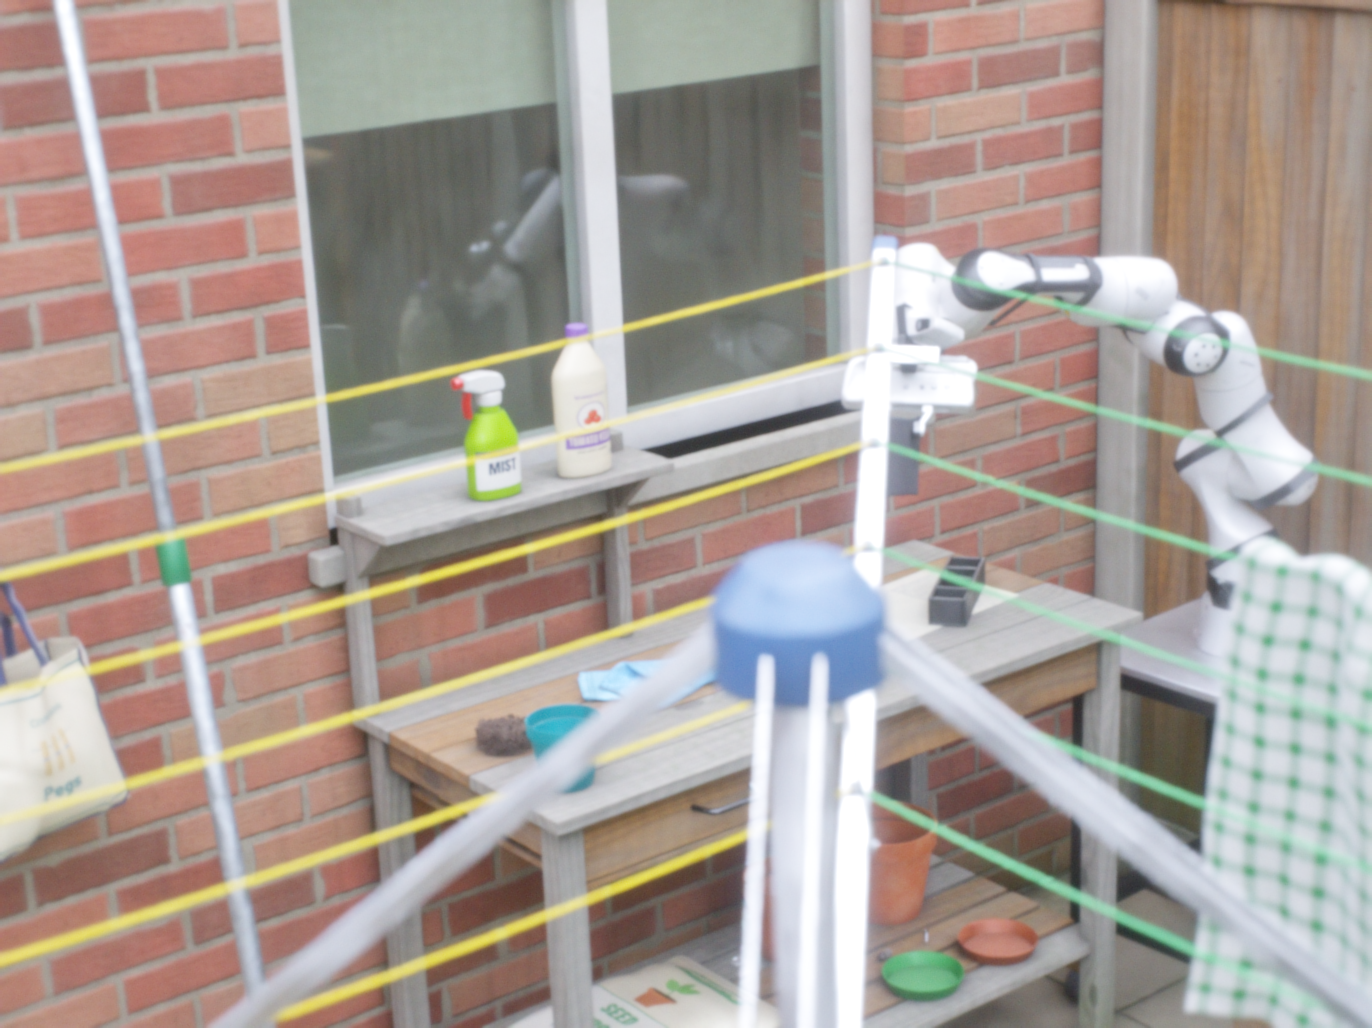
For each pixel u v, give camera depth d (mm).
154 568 3425
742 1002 3867
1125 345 4520
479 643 3819
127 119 3242
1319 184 4131
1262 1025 3745
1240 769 1920
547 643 3906
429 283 5379
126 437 3350
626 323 5450
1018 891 4814
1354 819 1841
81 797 1690
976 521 4482
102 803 3303
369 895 3800
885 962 4055
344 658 3665
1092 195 4473
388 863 3738
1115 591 4691
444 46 3744
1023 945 4141
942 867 4448
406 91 3720
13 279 3194
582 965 3389
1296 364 4255
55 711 3217
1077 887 4321
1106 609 3973
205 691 3258
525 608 3861
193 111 3299
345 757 3709
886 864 4173
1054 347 4505
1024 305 4427
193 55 3281
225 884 3311
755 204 4981
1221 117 4260
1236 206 4284
